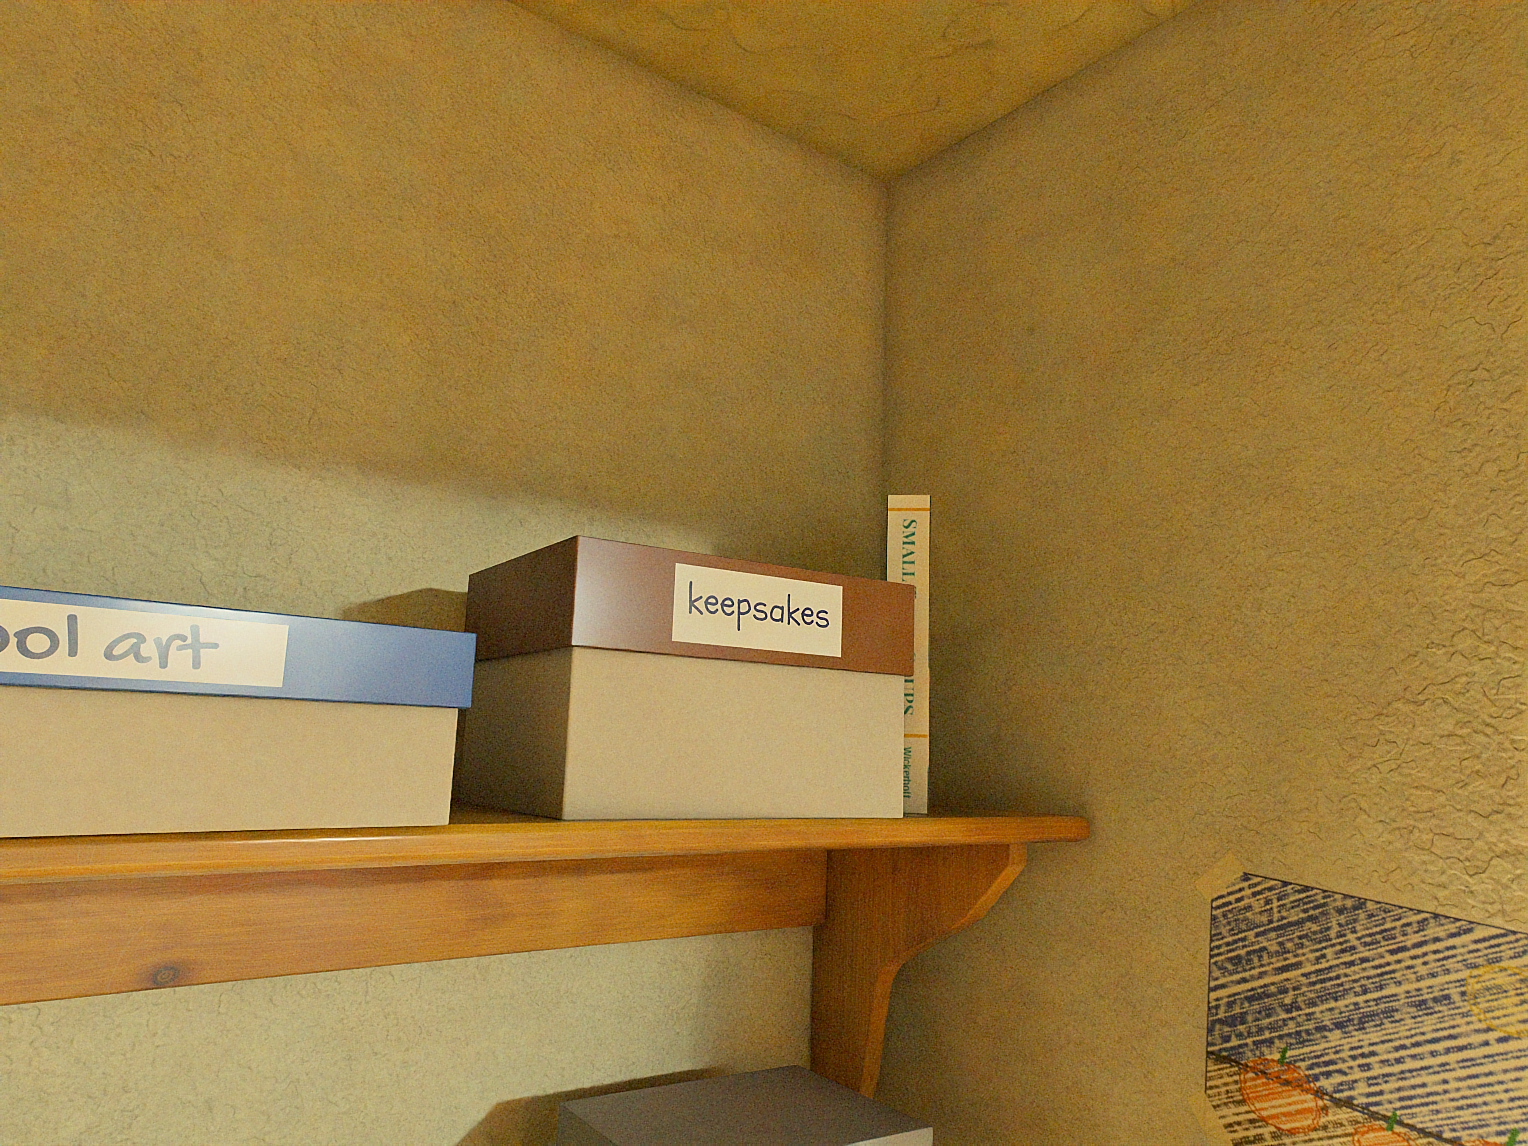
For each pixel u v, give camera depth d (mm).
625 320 878
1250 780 712
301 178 733
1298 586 703
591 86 884
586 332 855
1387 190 692
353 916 683
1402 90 694
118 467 649
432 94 798
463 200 803
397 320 762
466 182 806
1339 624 680
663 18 857
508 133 832
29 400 626
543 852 530
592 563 578
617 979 809
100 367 649
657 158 916
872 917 869
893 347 1048
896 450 1025
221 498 680
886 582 690
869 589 682
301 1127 670
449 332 785
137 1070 623
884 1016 866
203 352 684
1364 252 698
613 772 575
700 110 951
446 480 771
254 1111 656
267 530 695
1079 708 824
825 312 1016
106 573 639
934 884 821
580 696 570
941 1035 893
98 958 601
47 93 650
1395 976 631
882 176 1074
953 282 993
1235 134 782
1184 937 735
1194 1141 714
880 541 1027
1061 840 779
